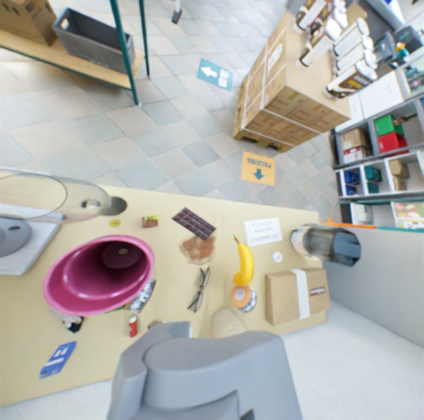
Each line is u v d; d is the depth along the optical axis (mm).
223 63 1859
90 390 255
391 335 450
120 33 779
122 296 225
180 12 1715
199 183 1364
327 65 1255
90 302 212
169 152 1325
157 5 1672
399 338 440
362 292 549
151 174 1223
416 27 1966
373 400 275
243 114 1532
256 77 1447
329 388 289
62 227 295
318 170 2084
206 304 361
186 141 1414
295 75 1022
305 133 1431
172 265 353
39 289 265
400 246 489
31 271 266
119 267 305
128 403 58
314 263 520
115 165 1138
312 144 2176
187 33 1746
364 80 977
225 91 1760
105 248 303
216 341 94
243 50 2075
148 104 1355
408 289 455
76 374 258
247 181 1575
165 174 1266
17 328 246
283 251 483
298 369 322
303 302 431
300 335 420
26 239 256
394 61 1887
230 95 1776
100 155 1116
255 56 2149
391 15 1899
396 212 1594
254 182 1607
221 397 65
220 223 423
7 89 1000
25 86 1042
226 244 415
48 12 908
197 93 1596
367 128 2169
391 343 418
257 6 2499
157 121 1350
